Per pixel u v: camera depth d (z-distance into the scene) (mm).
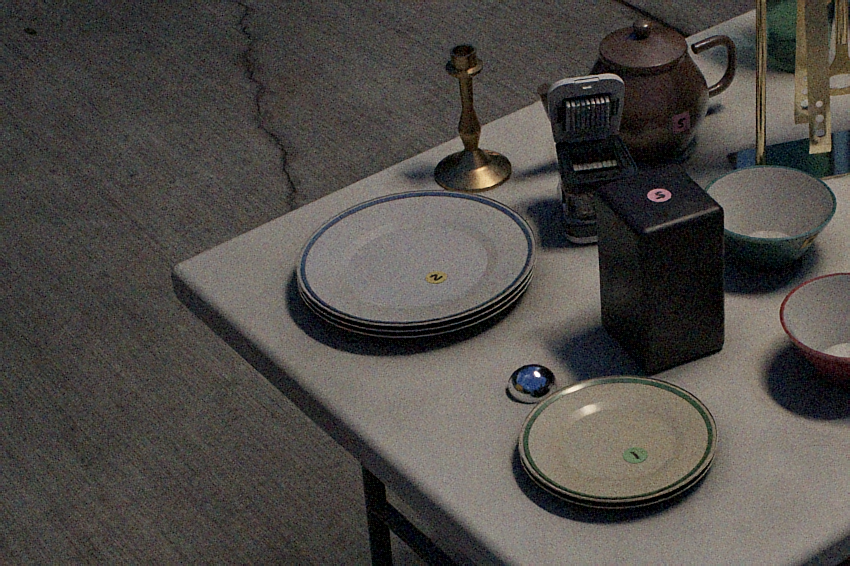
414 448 1839
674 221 1818
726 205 2053
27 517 2913
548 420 1836
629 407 1853
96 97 3866
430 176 2192
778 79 2324
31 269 3413
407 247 2056
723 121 2256
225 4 4140
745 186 2064
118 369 3181
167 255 3423
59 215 3541
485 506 1775
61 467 2999
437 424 1864
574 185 2025
